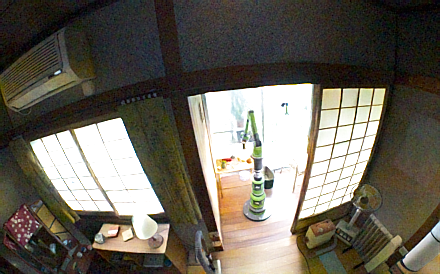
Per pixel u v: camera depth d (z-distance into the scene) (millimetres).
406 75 750
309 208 1450
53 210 990
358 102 984
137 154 810
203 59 770
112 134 904
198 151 988
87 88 688
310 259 1293
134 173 1047
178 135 939
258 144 1572
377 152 1213
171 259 1046
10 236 485
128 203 1173
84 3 484
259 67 790
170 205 1046
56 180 1045
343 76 843
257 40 749
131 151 971
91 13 556
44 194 905
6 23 232
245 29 719
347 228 1433
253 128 1586
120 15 600
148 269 1109
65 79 561
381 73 845
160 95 814
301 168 2154
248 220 1934
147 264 1114
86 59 621
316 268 1184
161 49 710
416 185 762
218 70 779
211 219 1287
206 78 790
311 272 1162
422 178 708
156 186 929
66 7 434
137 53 709
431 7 337
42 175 850
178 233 1368
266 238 1652
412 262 708
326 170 1258
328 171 1268
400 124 915
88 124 829
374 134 1155
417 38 559
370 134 1155
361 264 1030
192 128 916
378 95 990
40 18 381
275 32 735
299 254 1379
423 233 609
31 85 498
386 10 636
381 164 1168
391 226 977
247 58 789
